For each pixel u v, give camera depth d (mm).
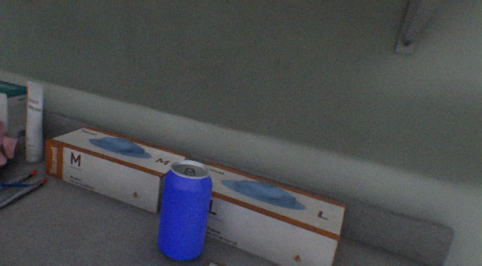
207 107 727
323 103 635
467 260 600
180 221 487
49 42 862
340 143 637
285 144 677
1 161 660
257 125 692
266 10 643
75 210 606
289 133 670
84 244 526
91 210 612
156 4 728
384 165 616
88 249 517
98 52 810
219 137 730
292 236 519
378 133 609
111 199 654
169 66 744
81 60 834
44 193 646
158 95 769
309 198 601
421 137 586
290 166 682
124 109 813
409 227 592
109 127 841
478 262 595
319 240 504
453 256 605
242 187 600
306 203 583
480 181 570
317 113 642
